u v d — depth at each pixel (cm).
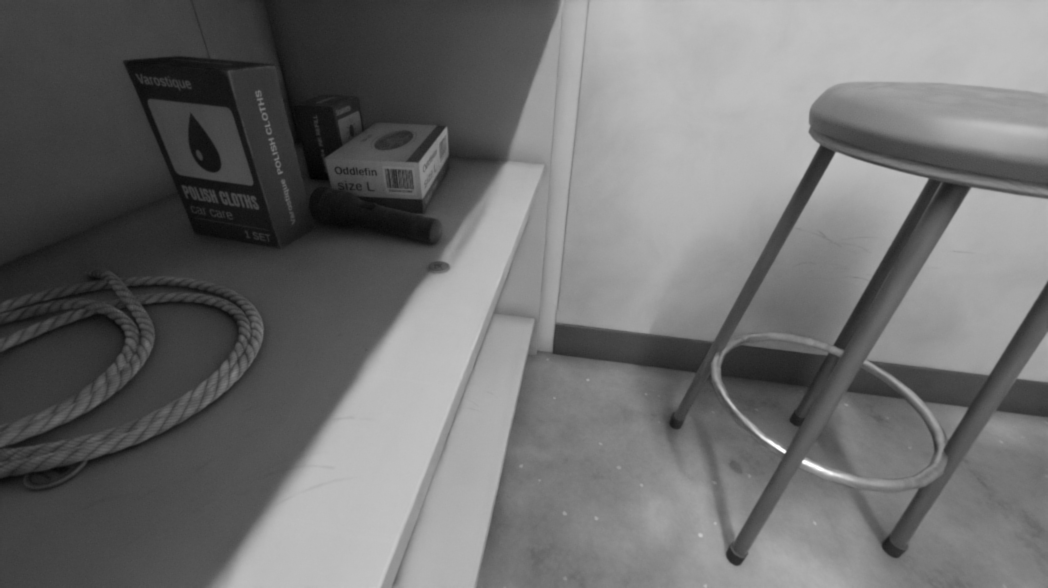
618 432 89.5
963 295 86.4
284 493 24.7
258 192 45.5
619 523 73.3
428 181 61.2
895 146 40.6
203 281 41.1
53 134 46.9
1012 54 65.1
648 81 73.8
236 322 37.6
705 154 78.9
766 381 104.5
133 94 54.6
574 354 108.2
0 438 25.1
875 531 74.3
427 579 54.2
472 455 69.7
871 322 47.3
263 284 42.8
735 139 76.8
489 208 62.1
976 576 68.8
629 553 69.3
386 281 44.3
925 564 70.0
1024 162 35.2
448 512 61.6
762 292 92.2
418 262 48.0
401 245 51.2
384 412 30.0
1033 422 97.3
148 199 58.1
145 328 35.0
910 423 95.3
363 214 51.7
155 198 59.0
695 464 83.8
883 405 99.5
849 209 80.5
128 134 54.6
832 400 52.2
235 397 30.5
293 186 49.1
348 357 34.5
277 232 48.1
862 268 86.3
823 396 52.9
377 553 22.3
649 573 66.9
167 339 35.3
